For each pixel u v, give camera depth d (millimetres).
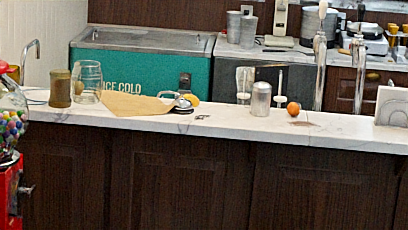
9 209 2577
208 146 2920
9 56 3563
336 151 2820
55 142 3046
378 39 4485
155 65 4575
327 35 4561
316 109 2943
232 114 2808
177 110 2794
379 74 4309
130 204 3052
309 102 4430
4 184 2522
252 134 2659
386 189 2816
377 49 4442
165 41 4744
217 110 2849
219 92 4528
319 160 2843
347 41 4468
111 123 2757
